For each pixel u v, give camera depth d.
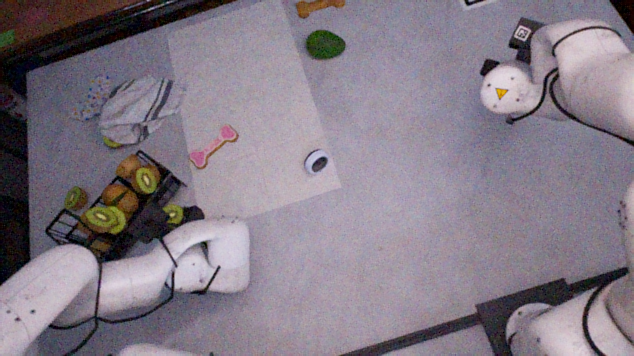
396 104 1.077
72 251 0.626
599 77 0.453
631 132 0.407
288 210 1.021
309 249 0.981
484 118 1.030
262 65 1.177
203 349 0.938
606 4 1.089
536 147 0.986
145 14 1.981
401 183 1.003
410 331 0.890
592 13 1.086
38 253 1.077
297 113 1.109
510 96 0.662
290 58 1.172
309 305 0.938
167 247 0.724
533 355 0.503
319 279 0.954
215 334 0.945
